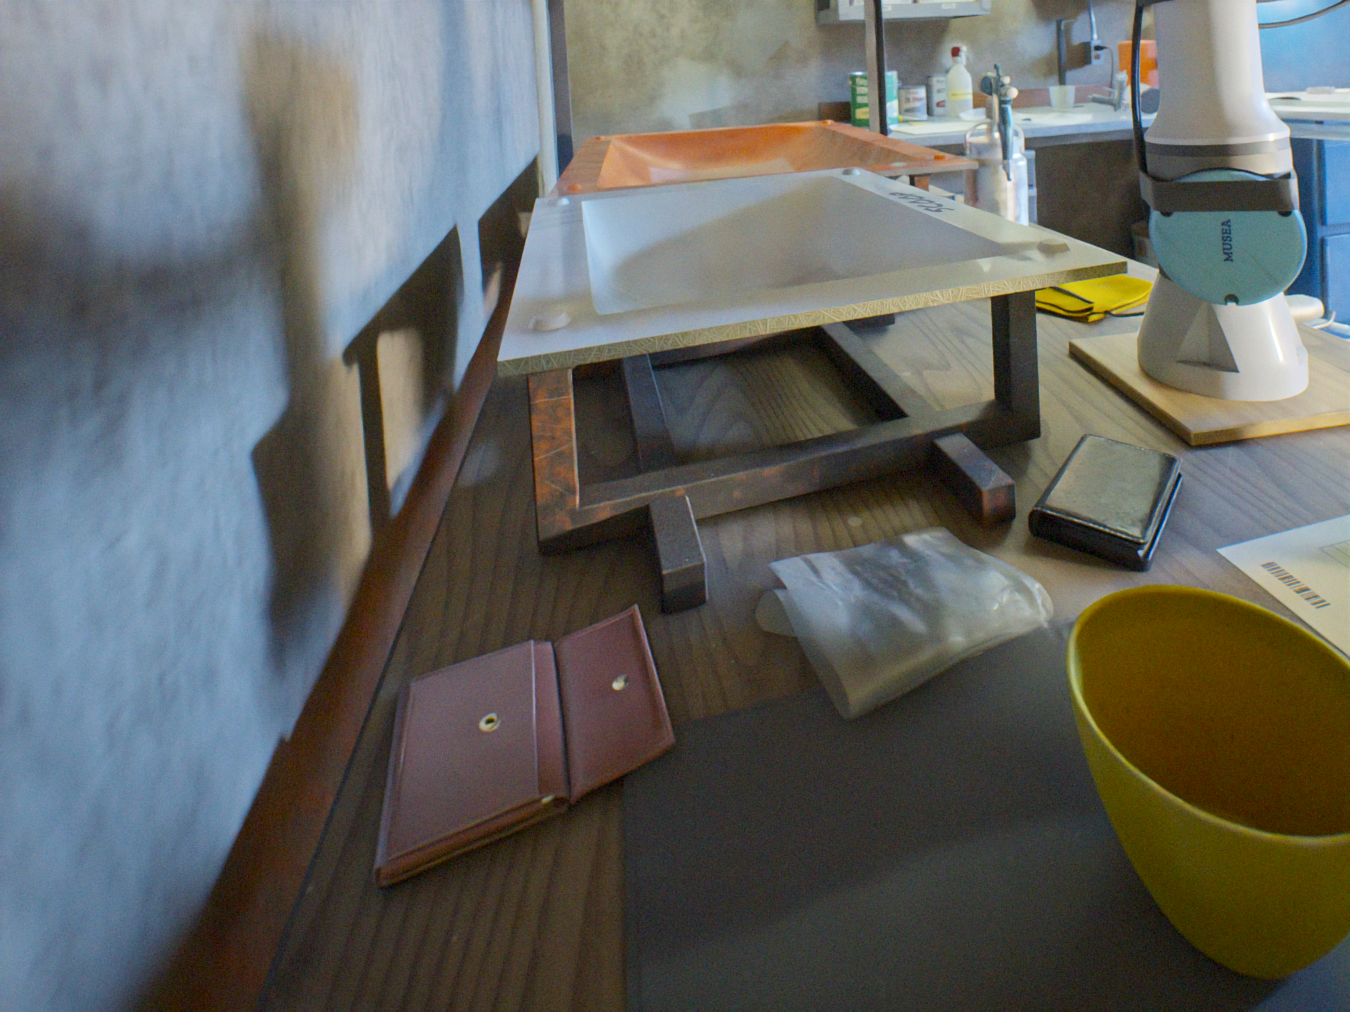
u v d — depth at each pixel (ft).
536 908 0.868
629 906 0.857
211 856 0.922
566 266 1.683
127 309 0.827
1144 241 9.471
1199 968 0.774
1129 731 0.944
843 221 2.597
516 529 1.587
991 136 3.792
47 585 0.693
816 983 0.778
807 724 1.080
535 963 0.815
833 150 4.898
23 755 0.655
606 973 0.802
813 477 1.626
